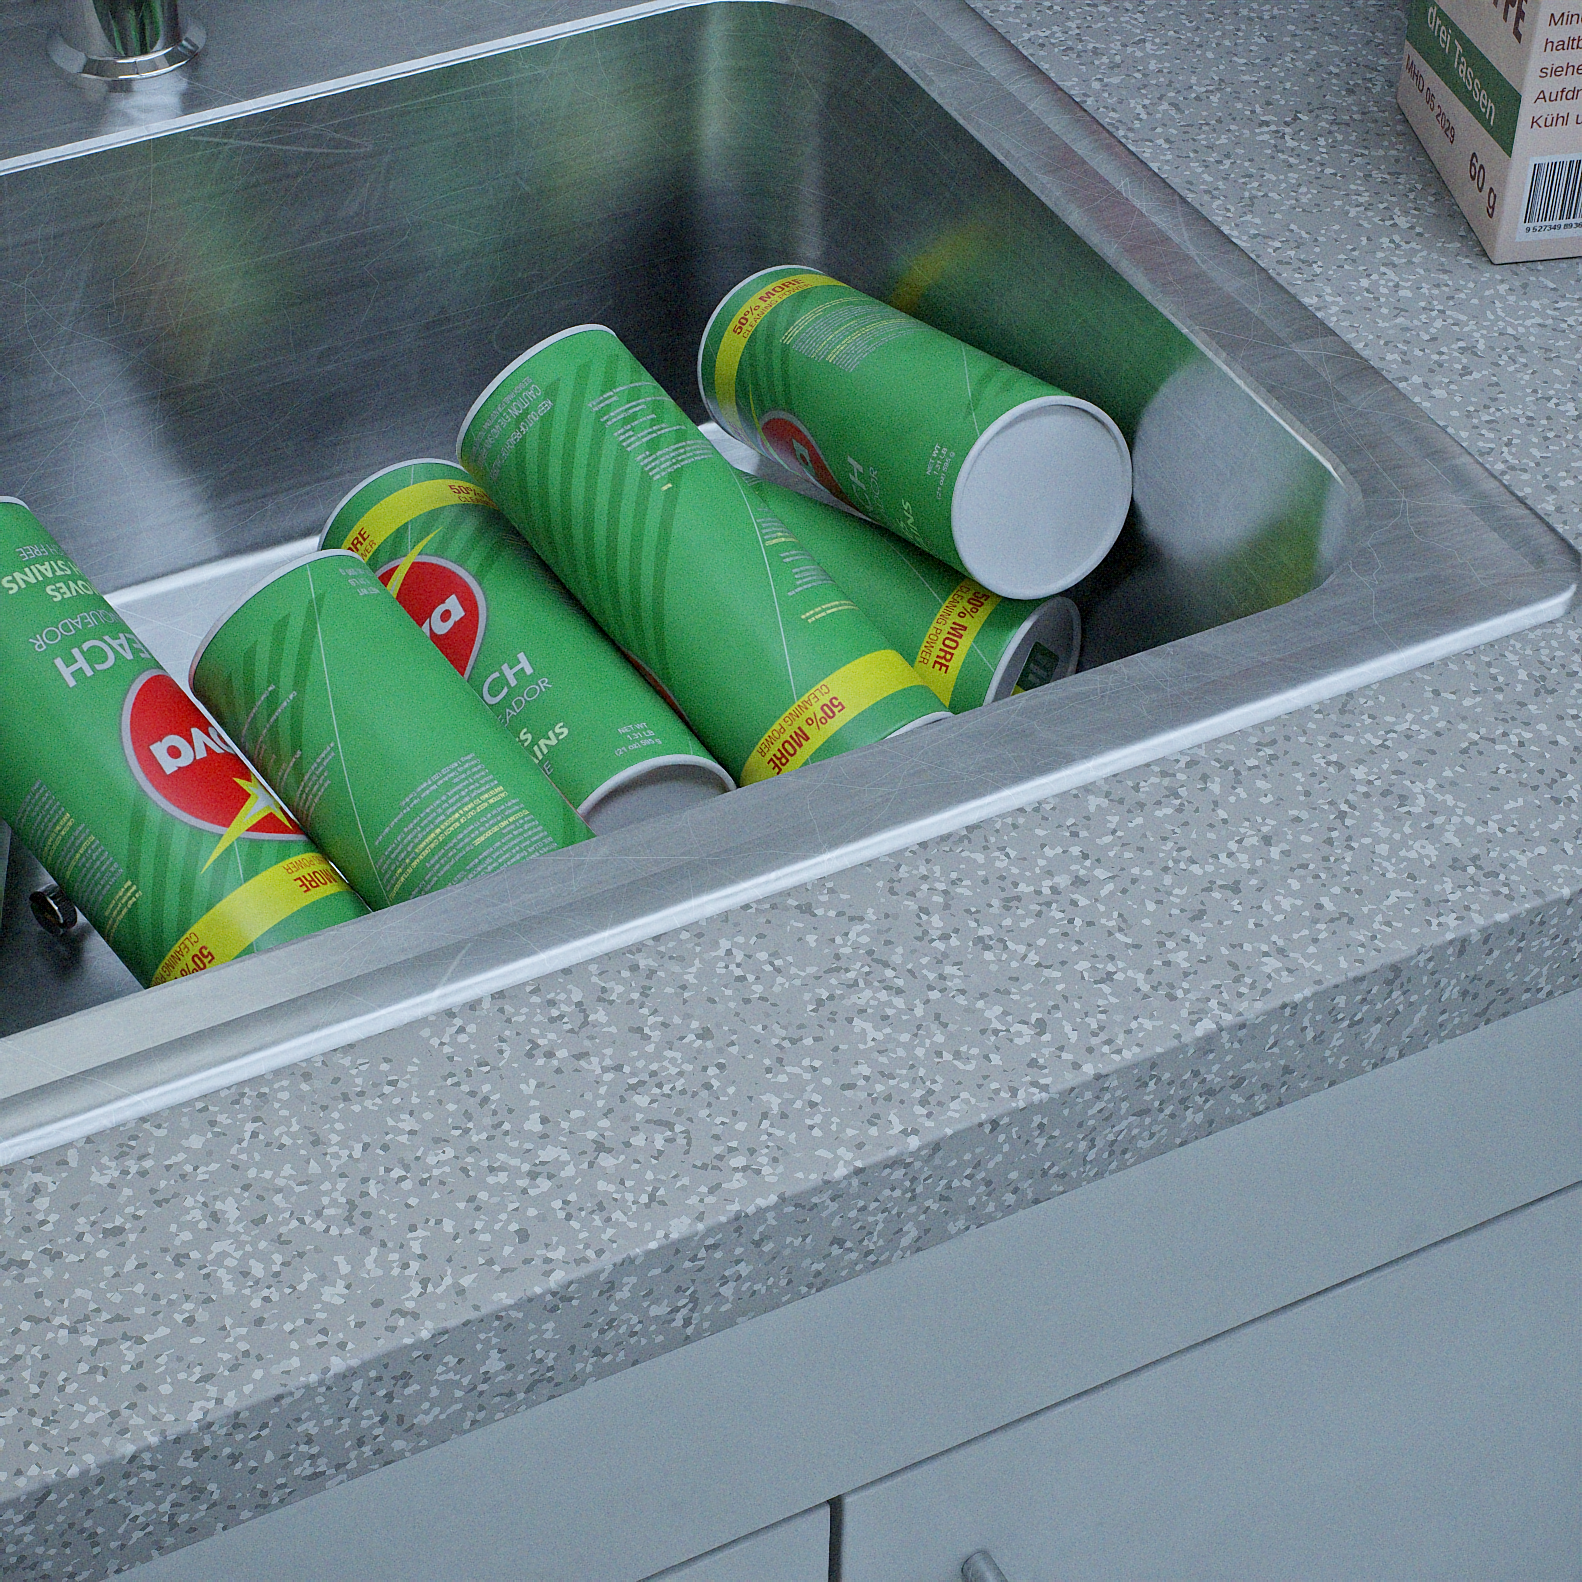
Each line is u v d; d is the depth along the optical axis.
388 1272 0.775
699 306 1.274
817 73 1.215
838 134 1.222
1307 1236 0.991
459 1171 0.798
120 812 1.017
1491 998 0.886
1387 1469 1.099
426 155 1.185
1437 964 0.864
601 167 1.222
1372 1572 1.137
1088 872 0.876
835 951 0.853
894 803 0.888
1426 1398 1.083
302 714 1.026
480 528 1.151
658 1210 0.790
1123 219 1.098
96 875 1.021
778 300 1.195
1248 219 1.104
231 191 1.158
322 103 1.156
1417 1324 1.052
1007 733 0.912
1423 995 0.870
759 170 1.244
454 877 1.005
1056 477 1.095
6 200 1.121
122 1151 0.801
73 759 1.022
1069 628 1.154
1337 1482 1.089
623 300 1.258
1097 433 1.097
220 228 1.163
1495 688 0.932
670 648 1.088
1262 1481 1.065
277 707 1.030
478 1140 0.805
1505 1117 1.003
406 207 1.193
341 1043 0.827
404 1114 0.811
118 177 1.135
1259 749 0.912
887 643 1.093
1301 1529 1.096
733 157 1.241
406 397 1.236
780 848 0.875
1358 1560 1.127
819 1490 0.950
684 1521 0.928
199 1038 0.824
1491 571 0.966
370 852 1.018
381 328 1.215
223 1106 0.812
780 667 1.072
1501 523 0.981
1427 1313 1.051
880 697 1.069
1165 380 1.073
